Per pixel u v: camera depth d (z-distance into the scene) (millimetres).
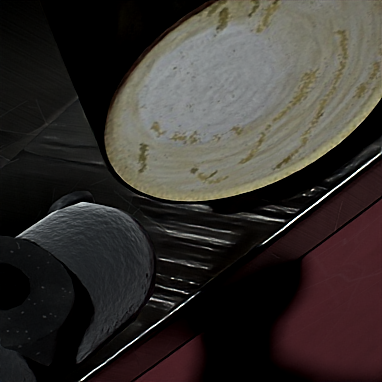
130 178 247
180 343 340
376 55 245
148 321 327
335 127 264
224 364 334
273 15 220
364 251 315
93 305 159
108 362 334
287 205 308
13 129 378
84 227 165
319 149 269
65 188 367
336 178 301
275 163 267
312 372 314
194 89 229
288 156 266
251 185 270
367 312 309
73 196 178
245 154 258
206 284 319
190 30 213
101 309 160
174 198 260
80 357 160
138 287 167
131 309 167
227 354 335
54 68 360
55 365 152
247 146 256
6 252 156
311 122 258
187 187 260
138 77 219
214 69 227
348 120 263
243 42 223
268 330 328
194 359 342
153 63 217
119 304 164
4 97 362
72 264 159
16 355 142
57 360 152
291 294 327
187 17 209
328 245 324
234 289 323
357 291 313
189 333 336
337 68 244
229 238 318
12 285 150
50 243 161
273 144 259
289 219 307
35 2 332
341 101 256
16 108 369
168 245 331
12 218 380
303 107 252
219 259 318
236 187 268
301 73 240
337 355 310
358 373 304
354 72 248
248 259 313
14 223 378
